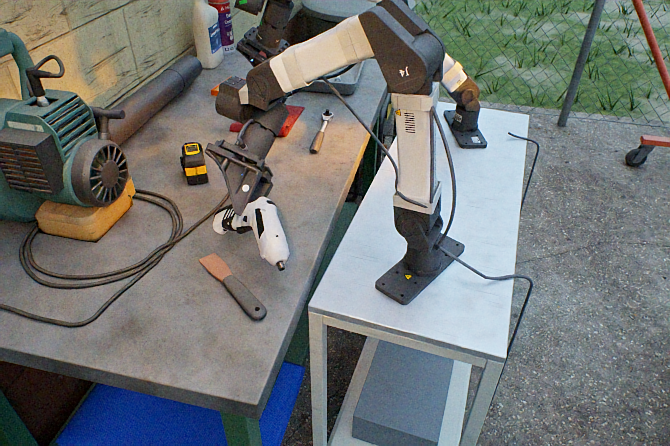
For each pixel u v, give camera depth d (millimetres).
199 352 735
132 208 1008
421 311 844
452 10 4642
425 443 1205
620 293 1926
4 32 829
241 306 794
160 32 1465
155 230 954
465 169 1198
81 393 1363
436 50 701
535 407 1541
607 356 1694
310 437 1455
